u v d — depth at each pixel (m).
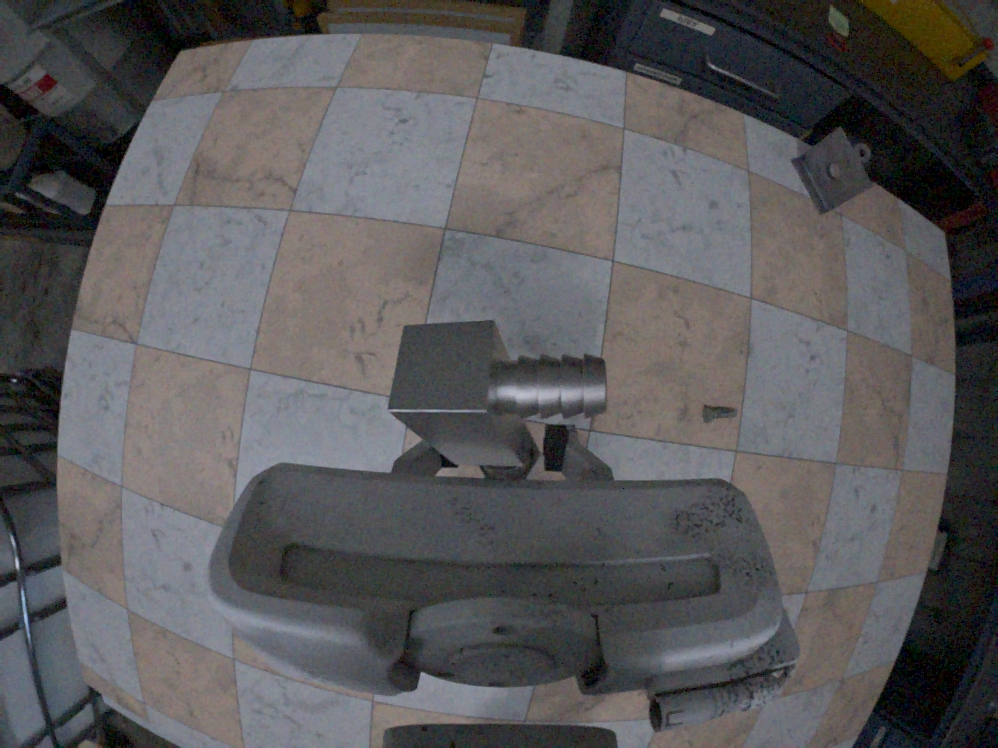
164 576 0.448
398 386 0.116
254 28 1.115
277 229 0.494
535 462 0.200
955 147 0.448
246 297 0.486
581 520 0.134
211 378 0.475
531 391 0.118
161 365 0.471
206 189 0.491
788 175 0.550
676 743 0.474
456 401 0.110
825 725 0.489
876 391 0.535
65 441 0.448
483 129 0.520
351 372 0.488
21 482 0.560
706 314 0.521
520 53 0.535
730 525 0.130
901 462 0.532
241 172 0.496
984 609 0.686
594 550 0.123
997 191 0.446
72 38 0.489
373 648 0.087
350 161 0.506
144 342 0.471
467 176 0.514
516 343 0.502
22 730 0.294
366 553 0.119
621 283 0.516
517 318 0.504
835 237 0.549
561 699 0.472
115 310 0.470
